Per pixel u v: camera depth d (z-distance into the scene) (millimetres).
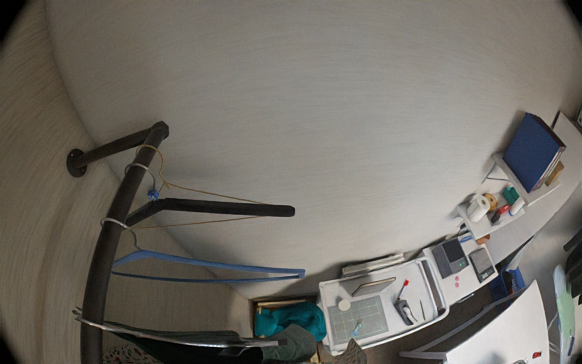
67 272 202
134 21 186
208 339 229
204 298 824
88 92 243
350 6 236
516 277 1160
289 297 1575
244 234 714
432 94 371
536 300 571
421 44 283
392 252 1108
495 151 541
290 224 697
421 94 372
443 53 291
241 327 1204
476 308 1268
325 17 252
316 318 1317
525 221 712
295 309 1351
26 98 93
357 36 279
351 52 303
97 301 104
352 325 888
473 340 625
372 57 310
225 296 1088
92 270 117
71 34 130
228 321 1020
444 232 1056
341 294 1011
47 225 175
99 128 313
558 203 434
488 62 285
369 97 376
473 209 707
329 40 284
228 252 816
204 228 658
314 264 1037
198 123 372
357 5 234
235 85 328
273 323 1307
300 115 395
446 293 916
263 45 281
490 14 184
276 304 1419
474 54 279
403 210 740
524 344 411
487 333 616
